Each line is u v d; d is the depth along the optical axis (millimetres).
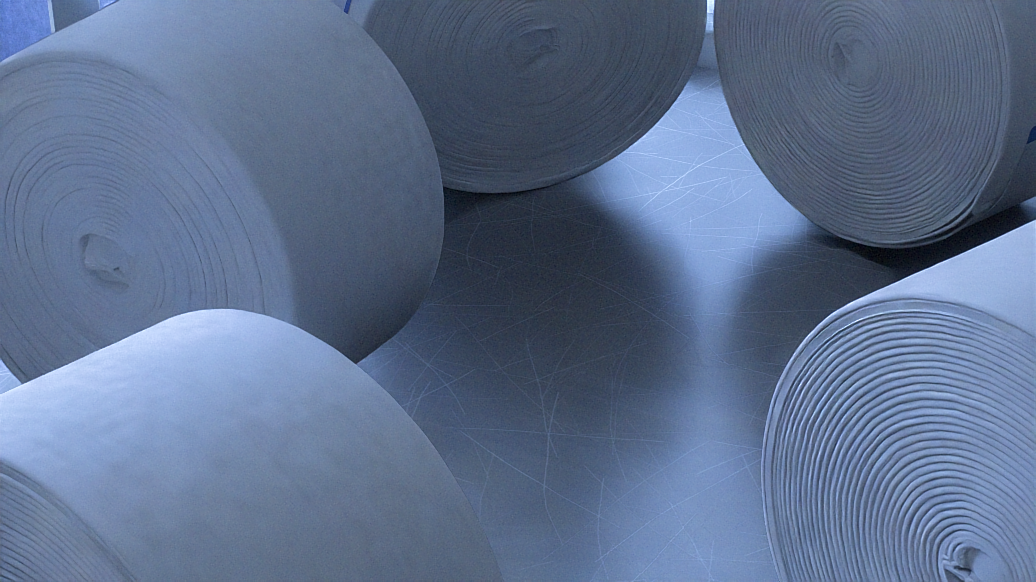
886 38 886
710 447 794
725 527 749
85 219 765
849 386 596
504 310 891
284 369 545
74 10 994
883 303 578
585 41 946
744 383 833
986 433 565
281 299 738
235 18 765
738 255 926
